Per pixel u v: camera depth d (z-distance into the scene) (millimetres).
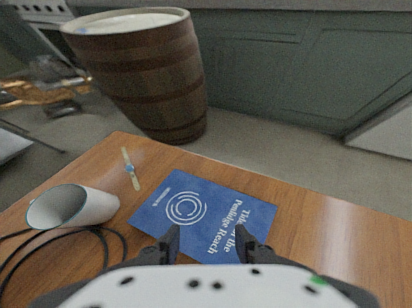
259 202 253
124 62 582
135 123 996
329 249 226
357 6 577
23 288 216
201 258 210
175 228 126
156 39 549
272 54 867
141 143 378
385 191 962
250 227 230
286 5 647
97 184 313
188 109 897
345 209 259
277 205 269
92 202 217
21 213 284
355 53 730
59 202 243
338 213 255
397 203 914
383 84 798
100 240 249
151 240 245
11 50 2045
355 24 642
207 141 1303
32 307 57
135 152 361
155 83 677
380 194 952
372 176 1029
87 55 586
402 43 643
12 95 1349
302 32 730
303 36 742
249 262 95
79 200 273
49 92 1469
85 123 1541
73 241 250
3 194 1090
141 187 304
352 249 224
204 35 915
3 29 1668
